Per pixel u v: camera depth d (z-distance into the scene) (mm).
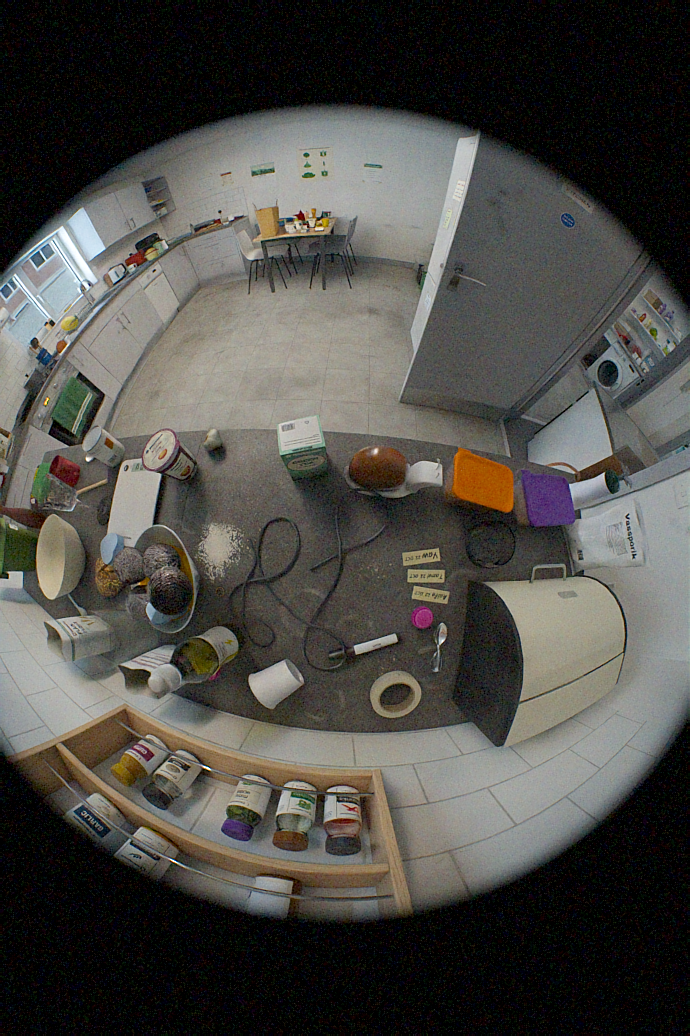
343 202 1213
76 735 82
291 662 381
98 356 1103
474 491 376
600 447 721
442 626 389
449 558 422
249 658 385
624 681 209
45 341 646
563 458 1041
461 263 508
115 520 428
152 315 1514
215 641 305
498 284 540
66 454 503
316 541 433
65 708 136
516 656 230
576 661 205
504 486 378
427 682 370
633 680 182
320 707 363
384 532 435
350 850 70
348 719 356
